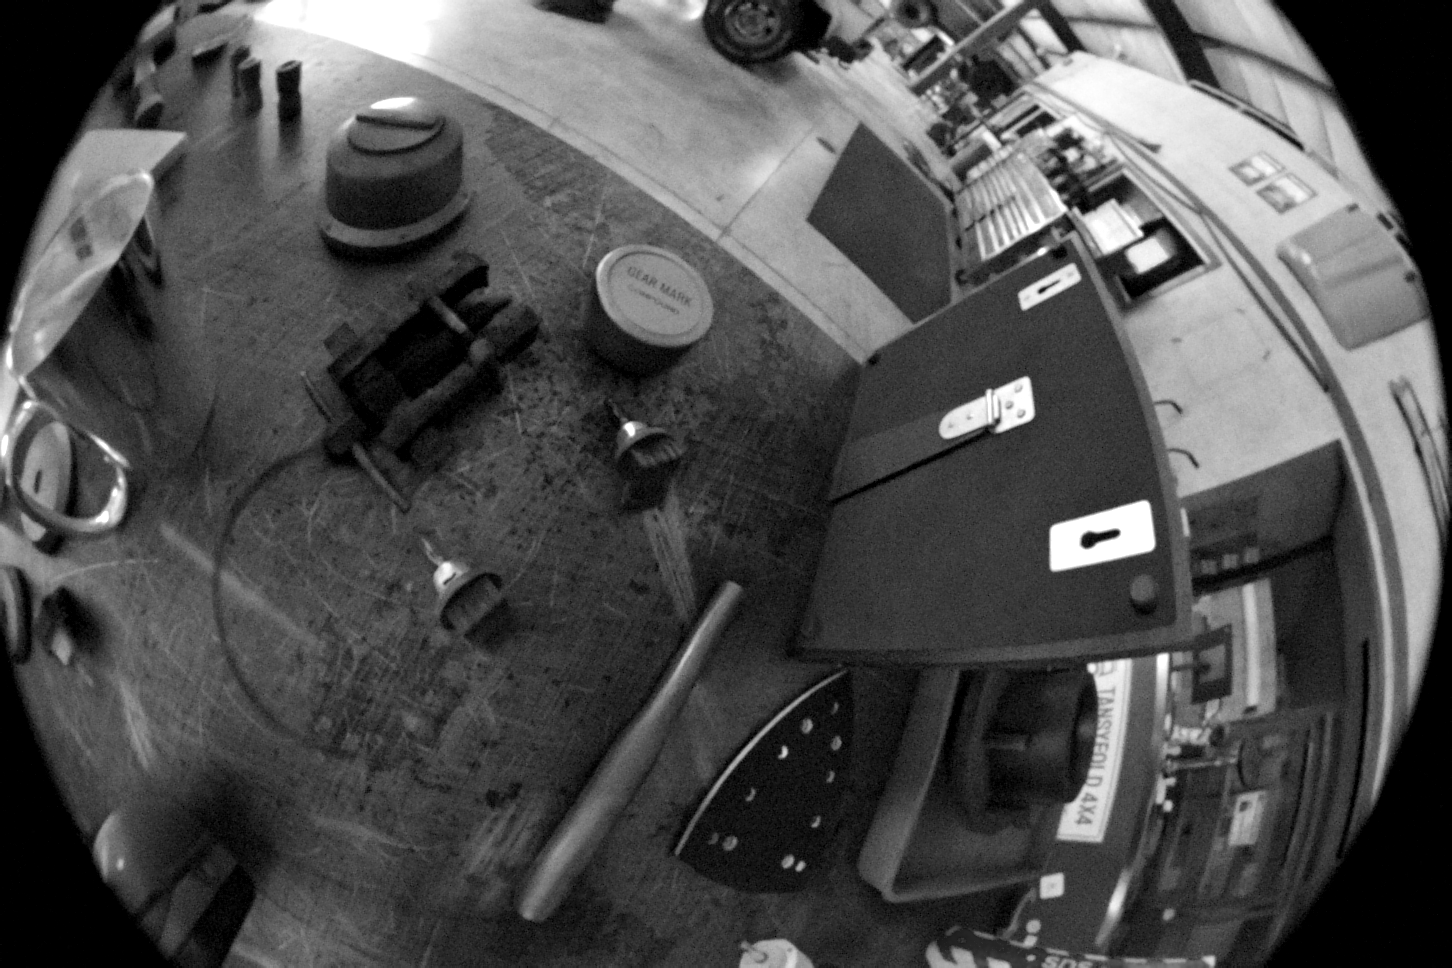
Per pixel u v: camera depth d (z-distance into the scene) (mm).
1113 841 711
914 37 7840
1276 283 1005
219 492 115
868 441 292
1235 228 1334
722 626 214
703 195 1644
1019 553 157
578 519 210
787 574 266
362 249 167
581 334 236
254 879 62
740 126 2011
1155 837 684
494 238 220
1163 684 886
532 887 130
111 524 62
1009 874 288
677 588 227
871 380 337
